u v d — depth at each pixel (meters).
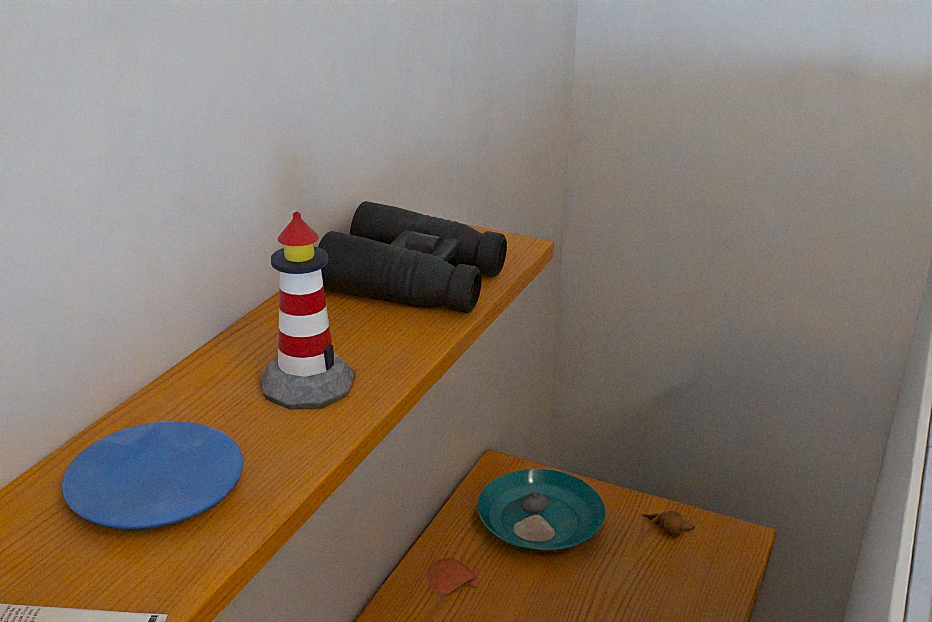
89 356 0.757
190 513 0.659
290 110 0.926
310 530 1.130
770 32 1.465
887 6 1.389
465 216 1.341
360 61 1.019
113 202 0.746
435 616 1.253
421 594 1.286
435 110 1.195
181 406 0.793
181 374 0.834
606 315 1.769
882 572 0.603
